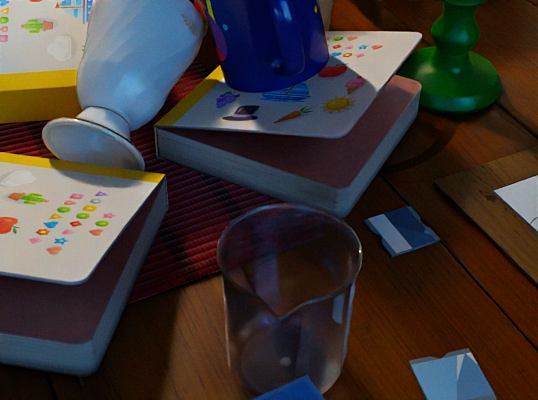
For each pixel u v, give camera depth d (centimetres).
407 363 50.9
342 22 81.2
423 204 61.7
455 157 65.9
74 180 56.5
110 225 51.0
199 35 63.7
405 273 56.5
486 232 59.0
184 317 53.3
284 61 58.2
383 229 59.3
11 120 67.8
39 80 66.8
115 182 56.7
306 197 59.9
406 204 61.7
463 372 50.1
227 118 60.9
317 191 59.1
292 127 57.7
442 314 53.8
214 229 58.9
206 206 60.7
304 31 61.4
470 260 57.5
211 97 64.4
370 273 56.4
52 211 52.2
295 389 43.2
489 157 65.9
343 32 69.0
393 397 49.0
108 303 50.0
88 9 71.1
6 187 54.8
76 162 59.3
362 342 52.0
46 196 54.0
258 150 61.2
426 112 70.3
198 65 74.5
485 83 70.7
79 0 71.6
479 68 71.7
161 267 56.1
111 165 62.2
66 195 54.3
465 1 66.3
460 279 56.1
